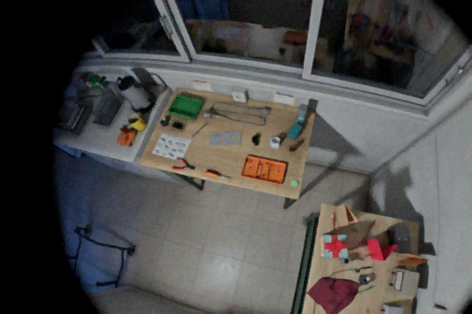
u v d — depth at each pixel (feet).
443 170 3.345
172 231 6.189
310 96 3.865
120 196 6.533
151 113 4.251
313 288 3.249
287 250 6.045
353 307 3.147
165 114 4.238
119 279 5.355
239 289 5.671
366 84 3.529
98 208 6.376
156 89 4.474
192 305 5.490
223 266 5.877
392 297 3.186
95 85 4.435
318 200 6.552
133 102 3.945
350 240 3.511
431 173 3.677
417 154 4.290
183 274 5.775
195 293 5.606
